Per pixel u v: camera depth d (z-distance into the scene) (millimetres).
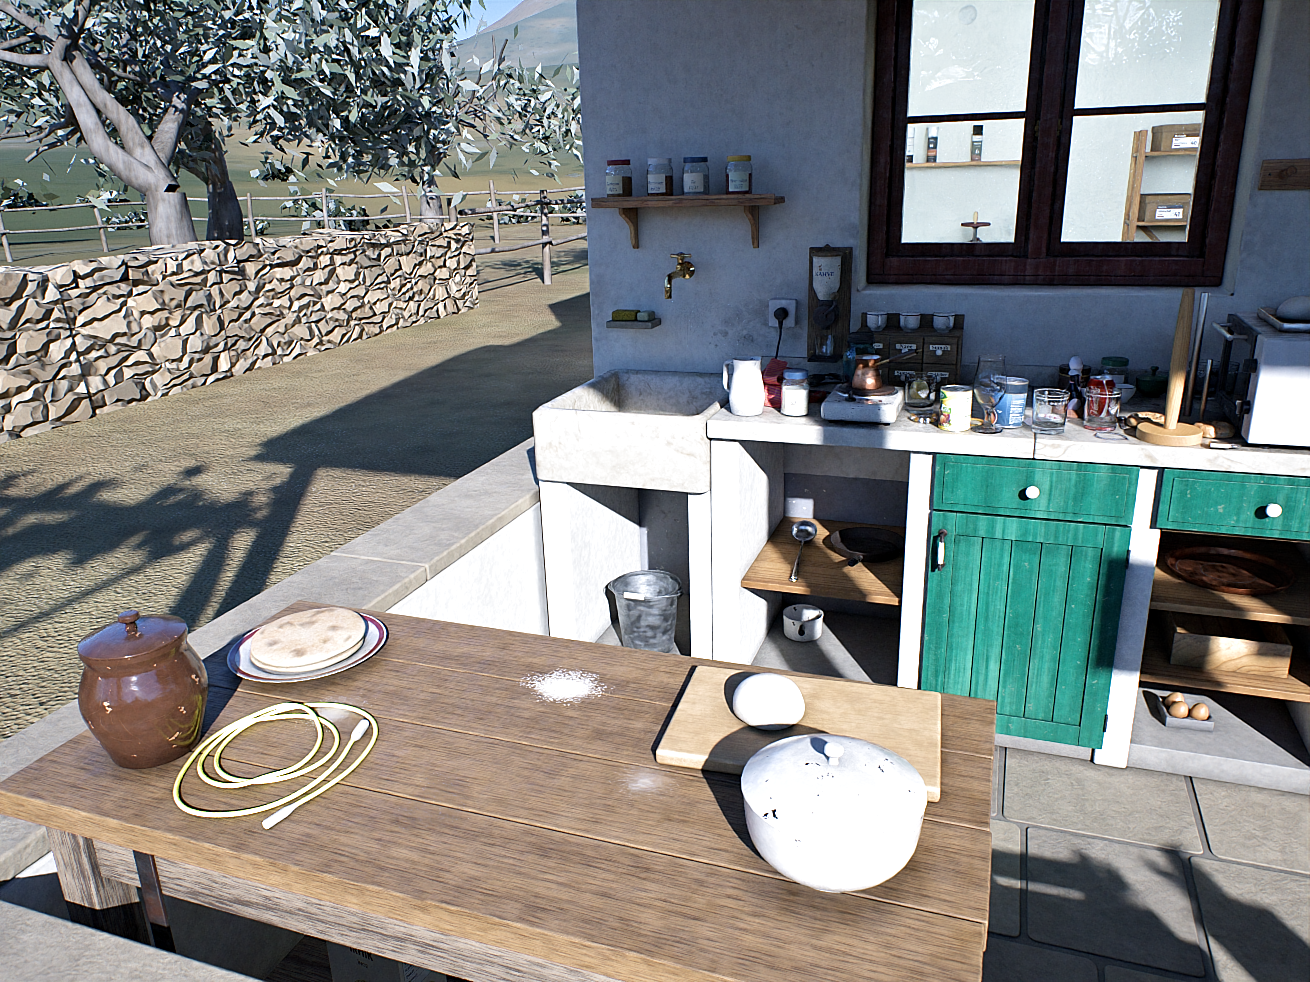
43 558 4234
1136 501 2323
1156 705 2695
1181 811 2371
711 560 2776
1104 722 2493
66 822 1243
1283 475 2185
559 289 13135
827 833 977
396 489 5006
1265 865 2186
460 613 2555
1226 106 2662
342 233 9419
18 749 1659
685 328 3203
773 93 2884
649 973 977
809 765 1052
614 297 3254
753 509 2855
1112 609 2400
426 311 10590
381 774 1282
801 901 1038
